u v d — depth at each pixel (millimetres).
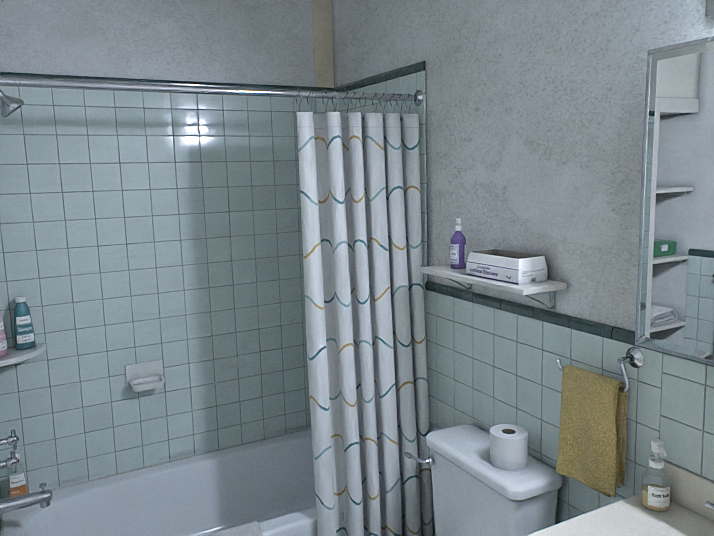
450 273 2031
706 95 1270
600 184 1685
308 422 3138
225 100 2757
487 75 2038
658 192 1382
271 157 2885
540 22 1820
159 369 2747
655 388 1584
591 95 1685
